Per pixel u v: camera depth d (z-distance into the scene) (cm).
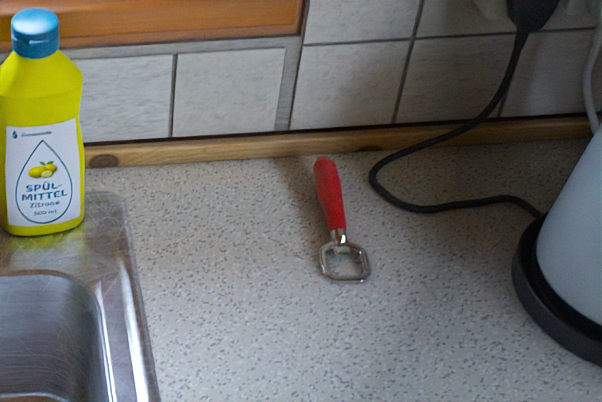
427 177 102.5
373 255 95.0
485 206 99.2
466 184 101.6
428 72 101.0
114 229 98.2
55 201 95.1
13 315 97.6
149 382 84.9
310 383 84.8
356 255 95.1
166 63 98.7
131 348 87.7
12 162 91.9
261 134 106.2
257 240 96.9
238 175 103.6
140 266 95.0
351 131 104.7
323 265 93.4
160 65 98.8
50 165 92.2
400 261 94.4
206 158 104.8
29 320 98.1
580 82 102.8
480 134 104.7
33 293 96.1
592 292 83.5
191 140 104.5
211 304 91.3
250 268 94.3
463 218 98.1
